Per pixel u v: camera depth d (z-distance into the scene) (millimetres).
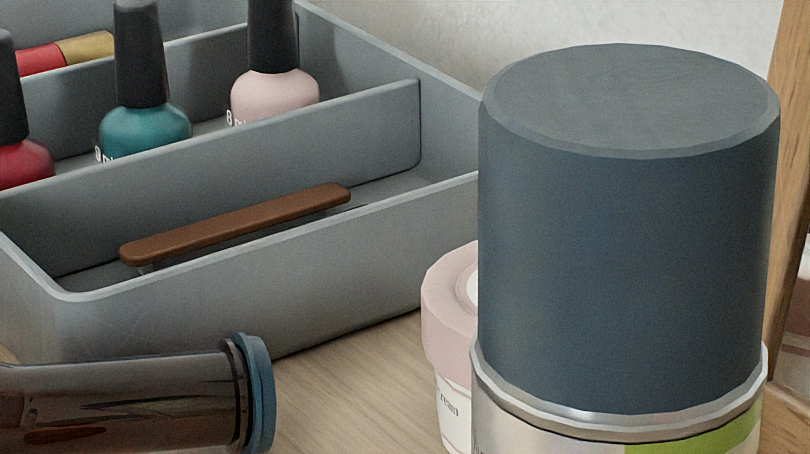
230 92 657
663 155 242
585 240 248
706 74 266
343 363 510
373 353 514
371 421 483
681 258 249
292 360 511
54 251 546
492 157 256
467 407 450
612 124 250
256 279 493
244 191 578
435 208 521
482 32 691
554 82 264
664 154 242
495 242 261
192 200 568
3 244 492
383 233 513
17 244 537
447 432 463
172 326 482
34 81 609
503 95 260
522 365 264
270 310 500
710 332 257
